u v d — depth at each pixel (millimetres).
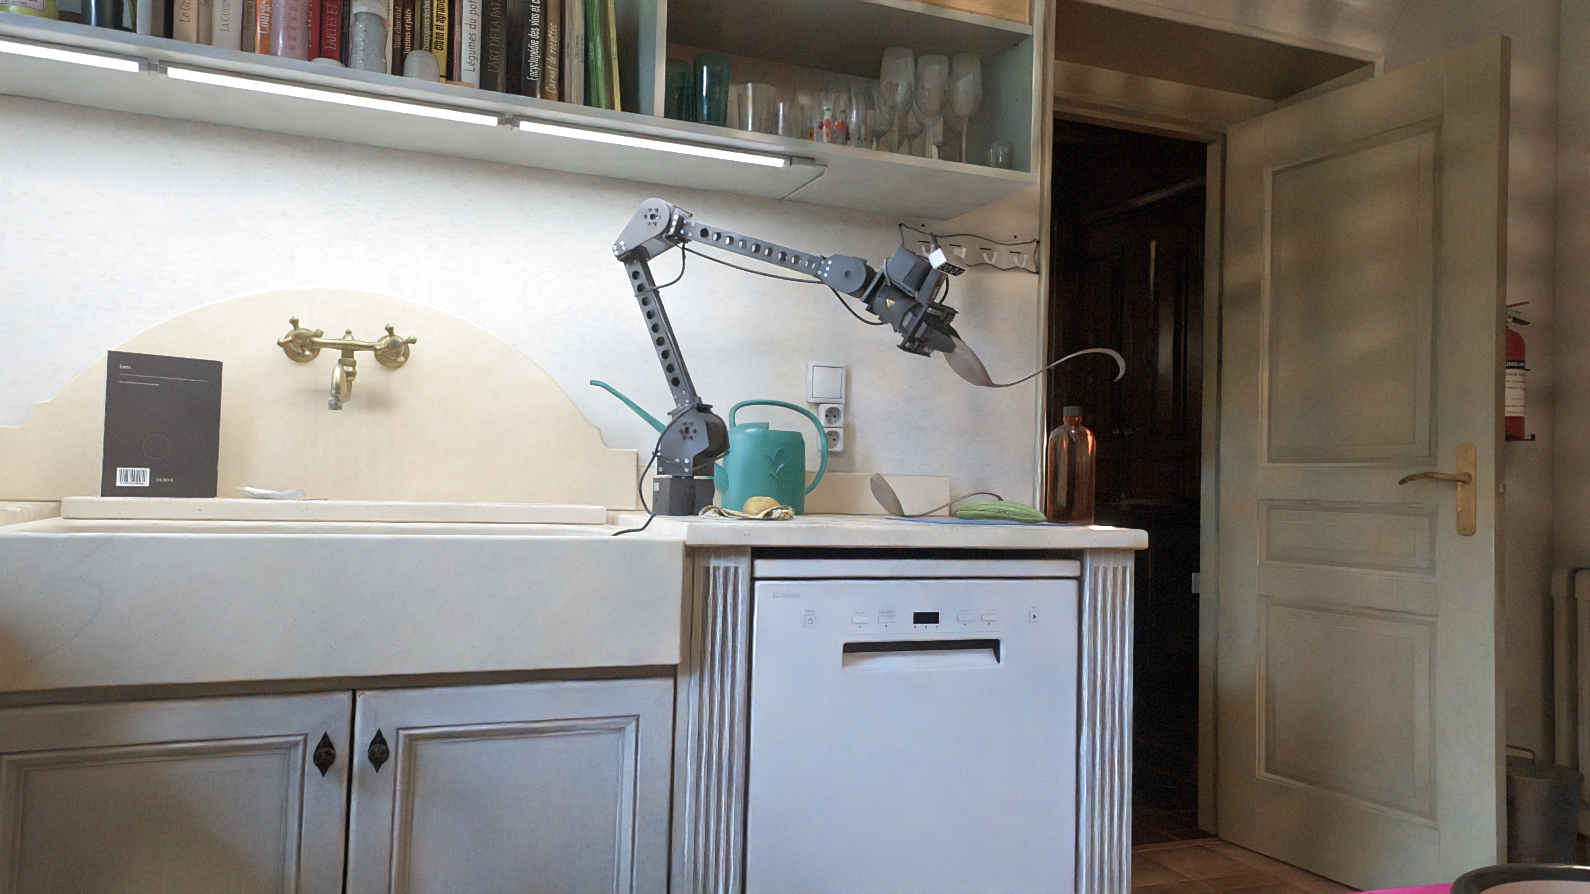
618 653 1609
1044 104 2660
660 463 2006
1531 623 3236
